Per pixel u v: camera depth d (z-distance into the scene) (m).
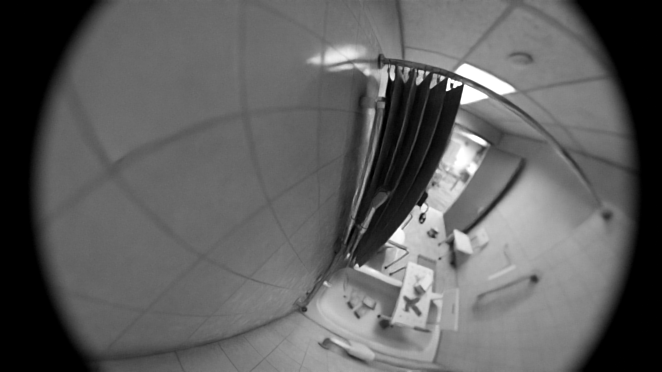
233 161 0.077
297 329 0.335
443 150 0.236
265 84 0.067
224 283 0.085
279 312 0.309
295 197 0.181
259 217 0.127
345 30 0.080
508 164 0.520
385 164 0.507
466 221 1.269
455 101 0.155
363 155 0.456
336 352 0.246
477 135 1.028
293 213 0.192
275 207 0.148
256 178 0.106
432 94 0.223
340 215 0.503
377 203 0.329
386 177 0.388
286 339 0.206
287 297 0.324
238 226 0.100
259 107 0.075
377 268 1.368
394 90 0.226
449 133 0.203
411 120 0.331
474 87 0.110
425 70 0.166
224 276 0.085
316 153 0.185
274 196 0.140
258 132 0.087
